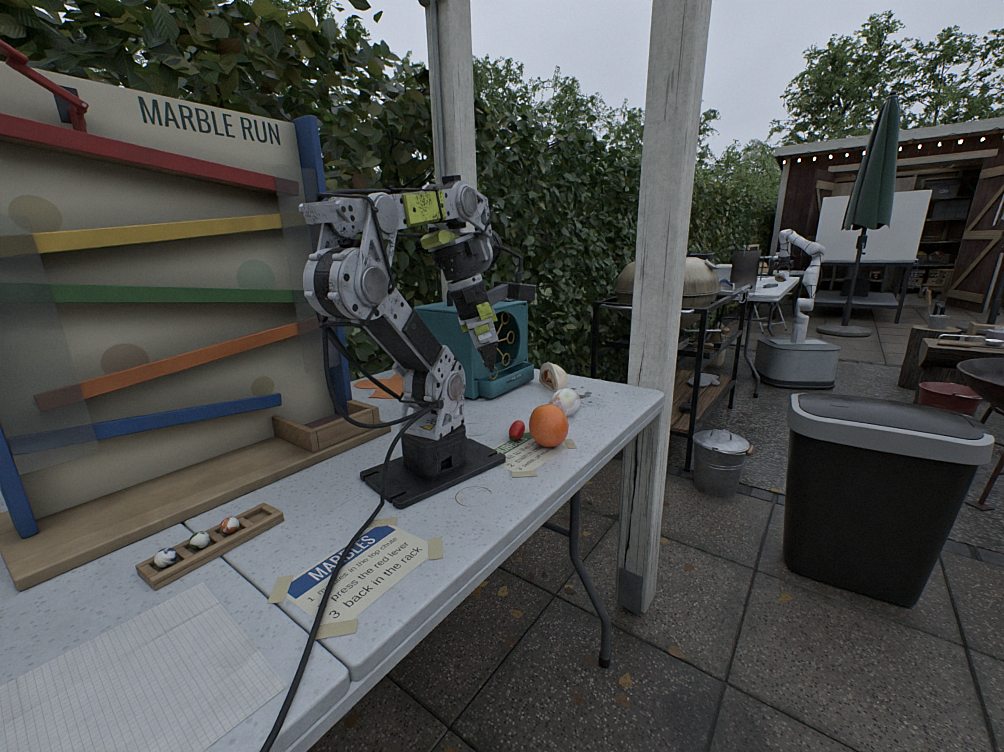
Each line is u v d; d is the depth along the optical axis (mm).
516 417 956
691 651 1245
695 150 1022
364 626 442
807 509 1428
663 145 986
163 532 598
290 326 795
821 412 1357
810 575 1487
